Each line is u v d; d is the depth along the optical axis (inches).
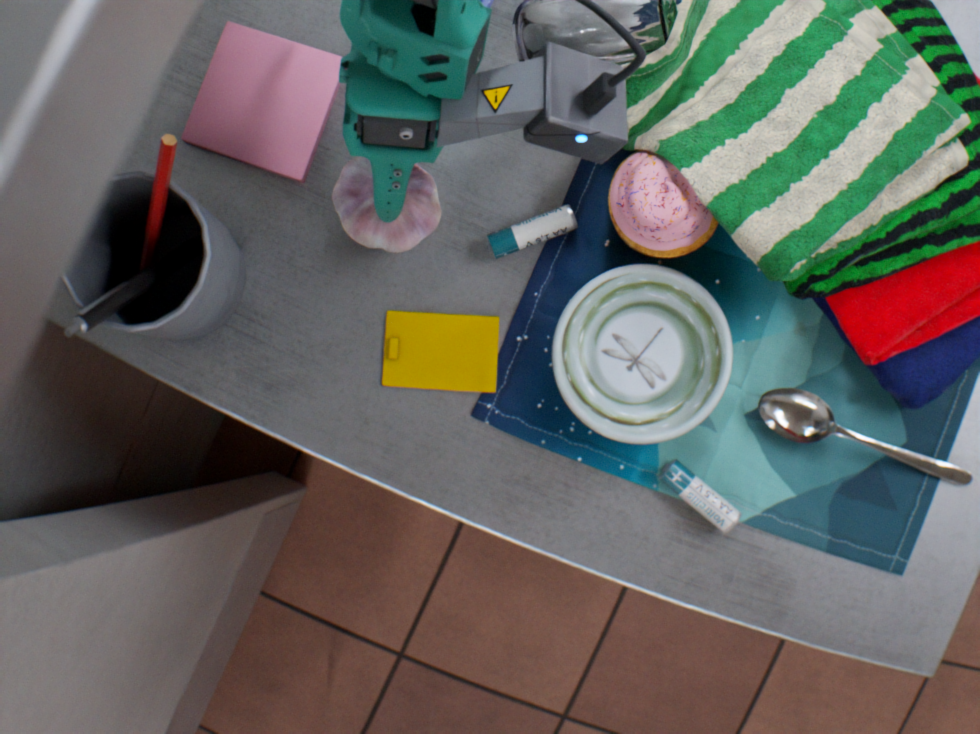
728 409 24.01
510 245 24.68
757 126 24.31
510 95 20.25
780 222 22.94
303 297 24.70
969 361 23.26
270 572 48.37
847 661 47.14
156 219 22.03
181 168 25.61
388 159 21.69
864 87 24.42
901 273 24.11
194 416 45.57
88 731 26.00
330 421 23.79
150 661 30.79
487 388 24.00
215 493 37.07
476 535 49.30
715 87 25.21
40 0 4.49
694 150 23.67
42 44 4.43
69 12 4.49
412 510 49.63
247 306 24.59
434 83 20.51
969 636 47.37
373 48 20.12
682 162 23.44
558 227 24.81
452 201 25.52
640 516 23.21
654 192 23.50
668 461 23.61
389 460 23.53
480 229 25.32
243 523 37.50
